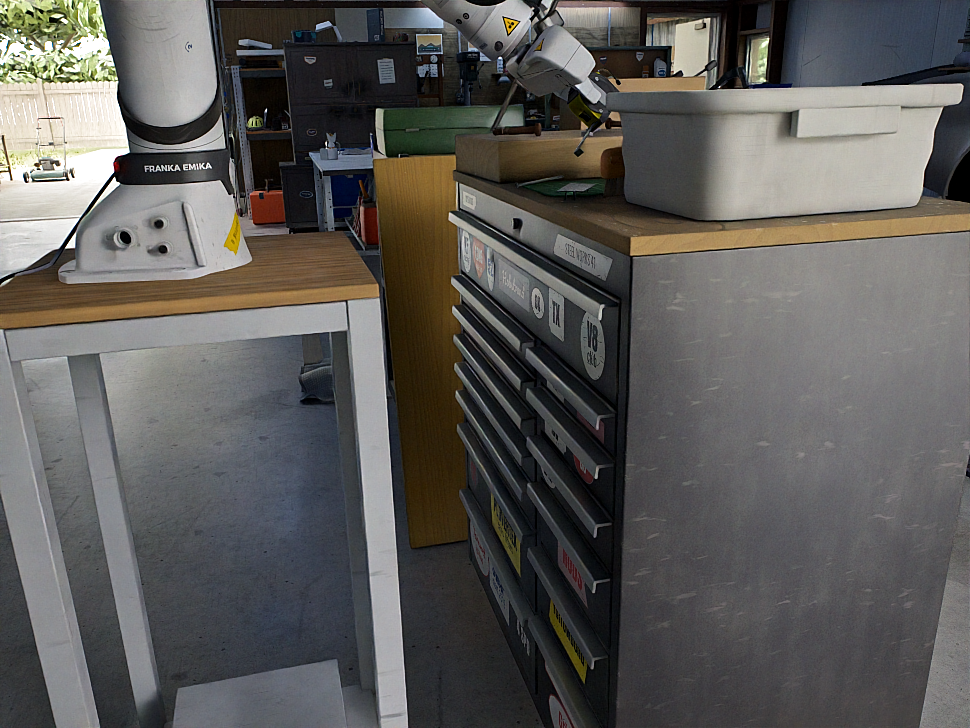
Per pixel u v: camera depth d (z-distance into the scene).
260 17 8.759
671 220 0.906
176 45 0.882
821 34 8.857
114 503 1.254
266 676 1.370
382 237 2.157
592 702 1.088
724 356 0.884
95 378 1.190
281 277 0.932
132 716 1.635
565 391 0.998
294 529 2.331
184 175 0.934
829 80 8.801
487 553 1.546
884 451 0.981
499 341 1.388
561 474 1.072
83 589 2.069
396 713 1.070
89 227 0.933
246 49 8.820
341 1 8.904
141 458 2.824
